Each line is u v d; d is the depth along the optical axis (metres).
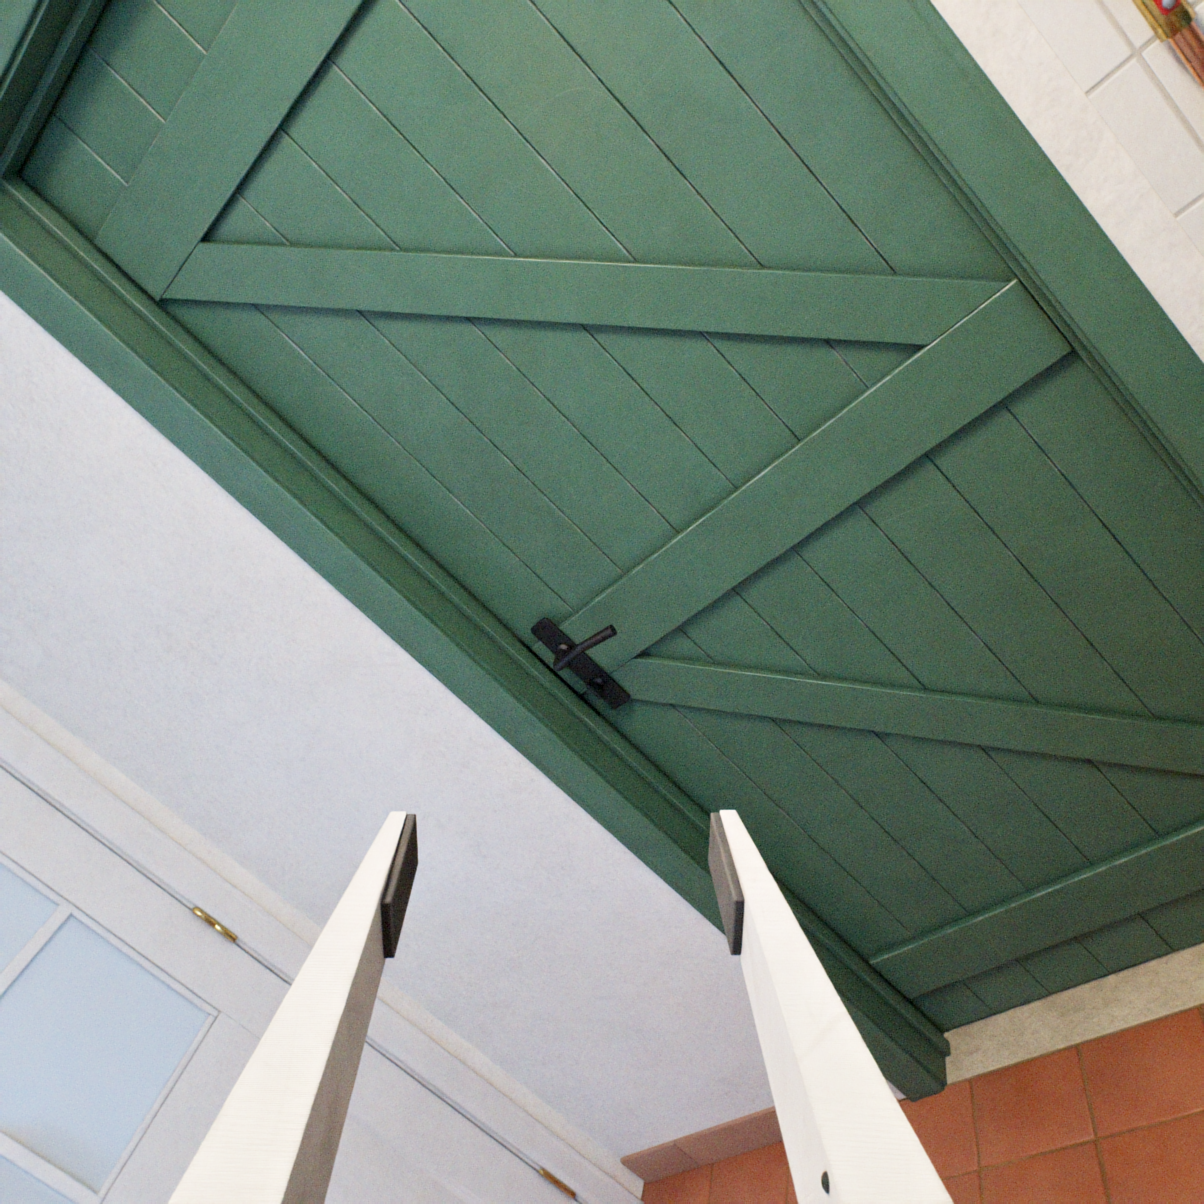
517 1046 1.976
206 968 1.721
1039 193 0.990
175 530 1.476
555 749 1.522
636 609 1.469
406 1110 1.839
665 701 1.548
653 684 1.536
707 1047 1.843
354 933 0.171
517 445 1.389
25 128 1.256
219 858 1.845
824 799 1.600
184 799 1.801
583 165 1.176
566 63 1.123
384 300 1.304
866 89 1.072
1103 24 0.911
